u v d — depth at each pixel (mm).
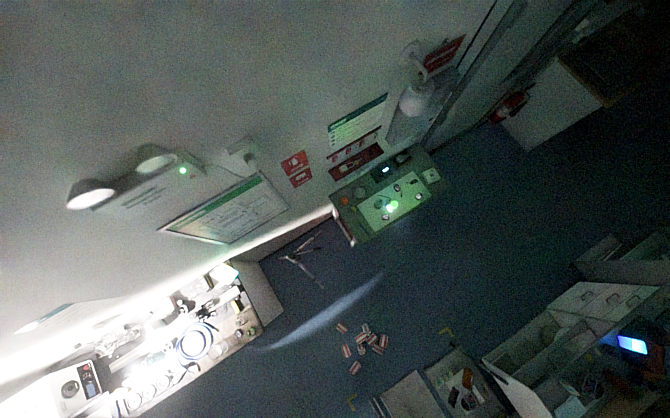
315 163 1235
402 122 1223
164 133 593
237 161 794
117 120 504
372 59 788
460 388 2195
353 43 684
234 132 723
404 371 2340
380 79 912
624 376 1615
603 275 2259
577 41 1935
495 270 2554
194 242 1239
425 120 1395
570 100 2142
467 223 2676
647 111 2983
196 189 861
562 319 2242
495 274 2544
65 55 376
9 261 667
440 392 2189
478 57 1203
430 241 2633
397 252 2609
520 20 1139
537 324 2329
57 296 956
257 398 2299
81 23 356
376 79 898
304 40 588
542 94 2311
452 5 779
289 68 634
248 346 2406
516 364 2250
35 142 455
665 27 2110
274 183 1169
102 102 460
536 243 2616
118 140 542
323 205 2055
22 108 402
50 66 377
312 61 657
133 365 1661
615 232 2504
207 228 1169
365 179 1858
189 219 1001
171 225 951
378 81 916
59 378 1406
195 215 1000
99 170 580
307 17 542
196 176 719
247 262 2207
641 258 2106
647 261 1877
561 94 2177
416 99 912
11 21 319
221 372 2354
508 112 2529
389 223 1775
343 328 2375
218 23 454
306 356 2379
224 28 467
